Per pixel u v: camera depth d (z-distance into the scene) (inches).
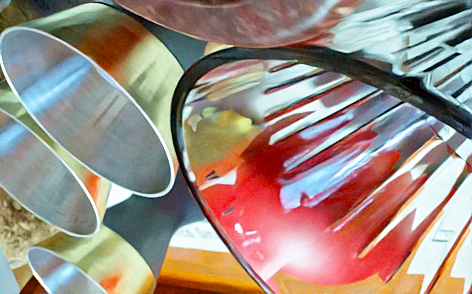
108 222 17.44
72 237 17.19
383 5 14.42
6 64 13.54
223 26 8.56
